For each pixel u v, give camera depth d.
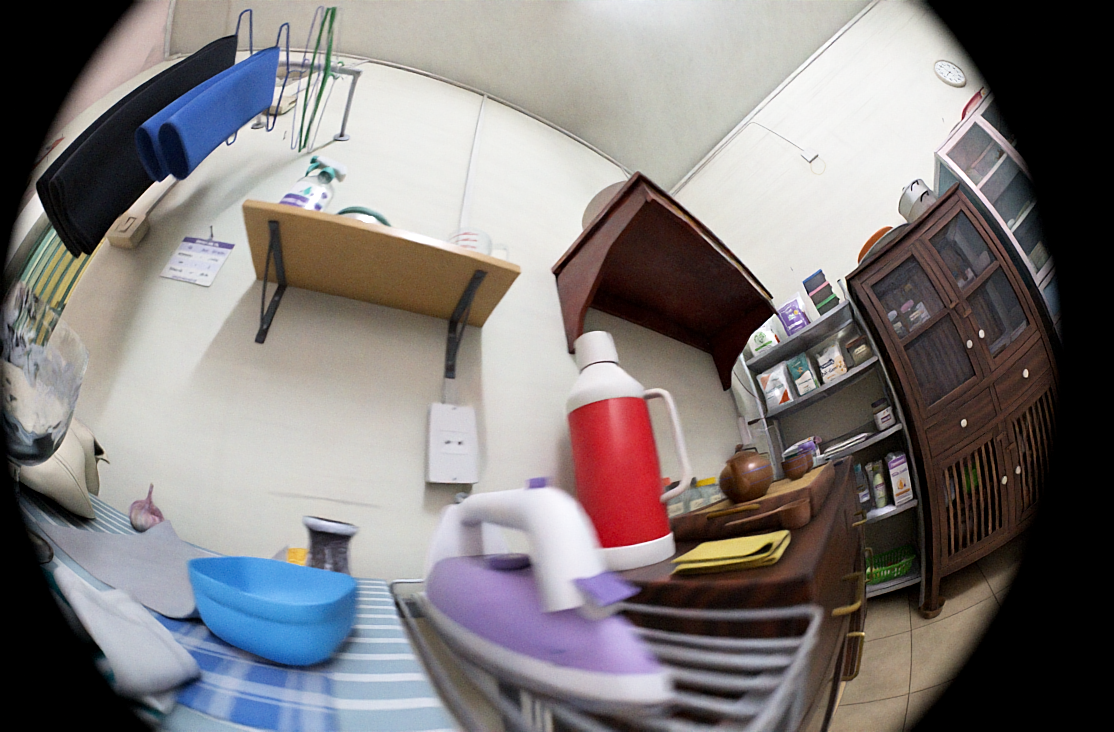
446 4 0.914
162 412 0.218
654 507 0.357
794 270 1.328
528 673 0.110
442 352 0.543
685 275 0.850
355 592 0.124
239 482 0.267
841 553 0.195
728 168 1.760
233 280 0.366
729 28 0.907
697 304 0.987
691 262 0.799
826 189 1.069
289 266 0.390
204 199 0.360
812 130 1.056
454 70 1.357
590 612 0.116
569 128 1.831
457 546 0.280
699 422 0.885
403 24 0.979
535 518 0.166
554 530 0.155
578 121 1.778
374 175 0.666
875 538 0.612
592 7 0.982
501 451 0.511
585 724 0.068
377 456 0.402
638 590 0.249
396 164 0.732
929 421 0.388
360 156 0.674
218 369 0.306
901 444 0.620
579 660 0.100
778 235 1.424
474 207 0.804
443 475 0.406
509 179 0.997
